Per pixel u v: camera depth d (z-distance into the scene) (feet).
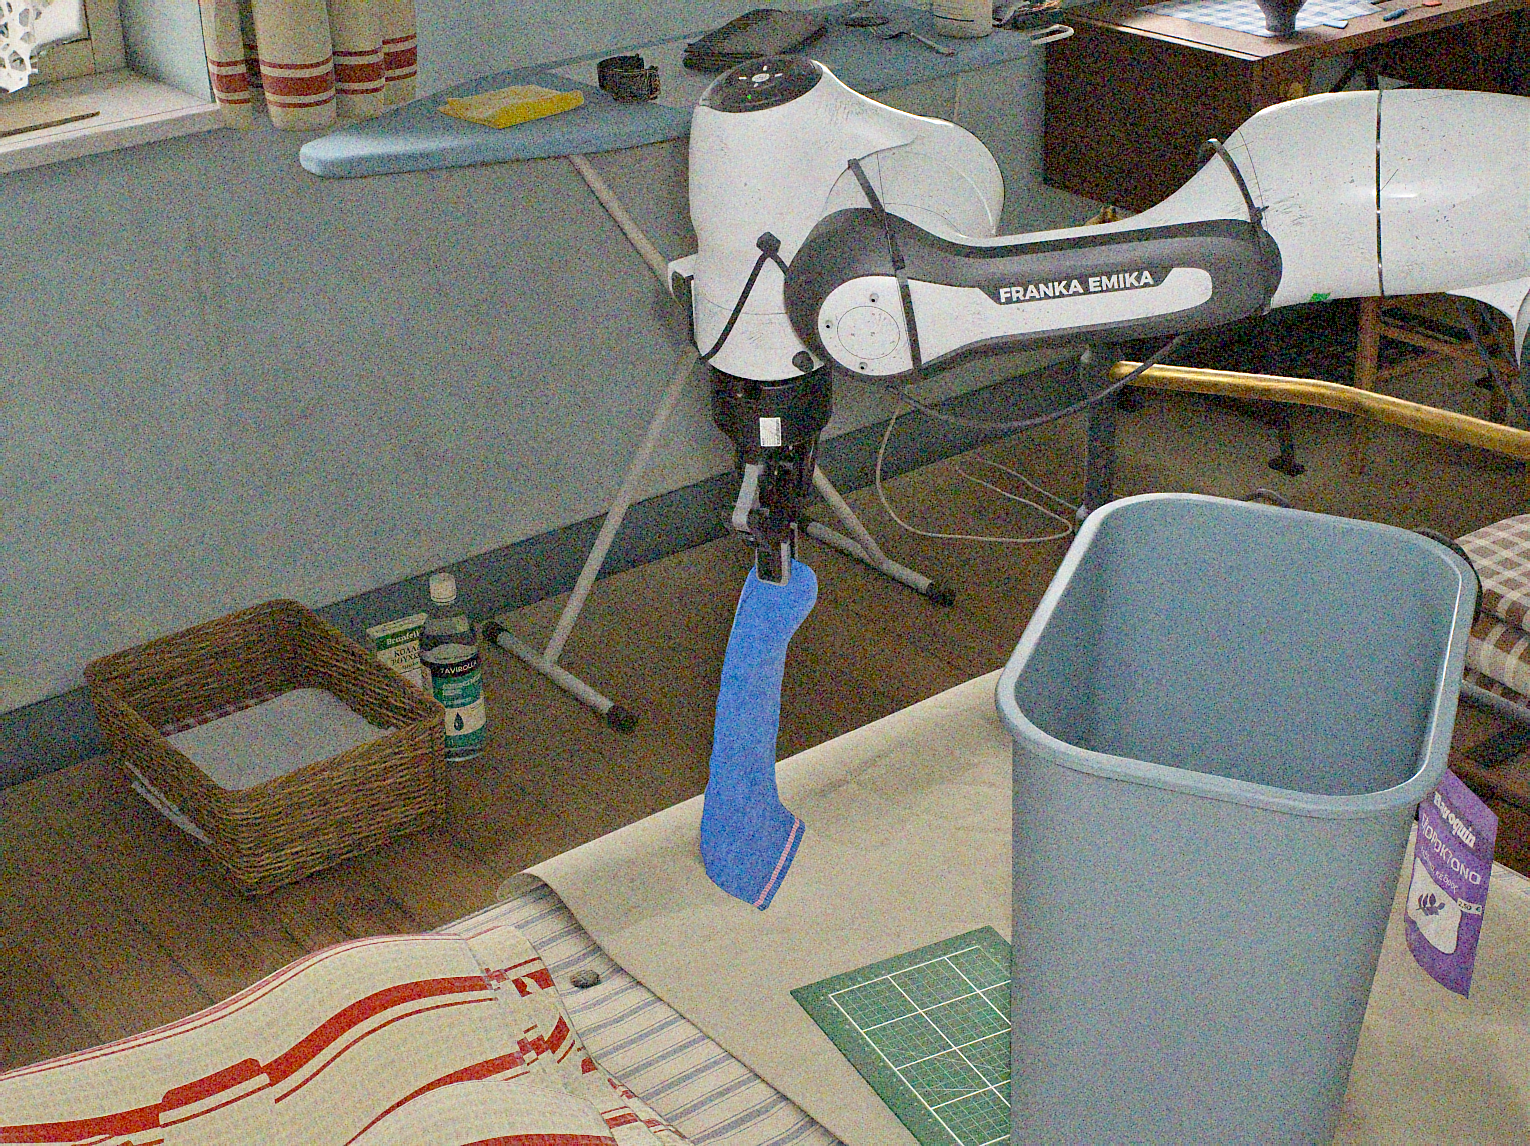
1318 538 5.111
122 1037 8.659
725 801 5.092
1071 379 13.796
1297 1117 4.502
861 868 6.159
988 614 11.580
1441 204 3.849
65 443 9.970
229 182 10.033
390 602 11.286
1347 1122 5.159
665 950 5.845
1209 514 5.178
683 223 11.642
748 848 5.205
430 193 10.676
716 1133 5.225
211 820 9.444
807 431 4.576
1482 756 6.670
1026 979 4.590
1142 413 13.895
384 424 10.949
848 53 10.531
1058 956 4.475
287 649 10.810
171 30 9.976
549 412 11.525
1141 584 5.243
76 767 10.481
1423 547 4.997
